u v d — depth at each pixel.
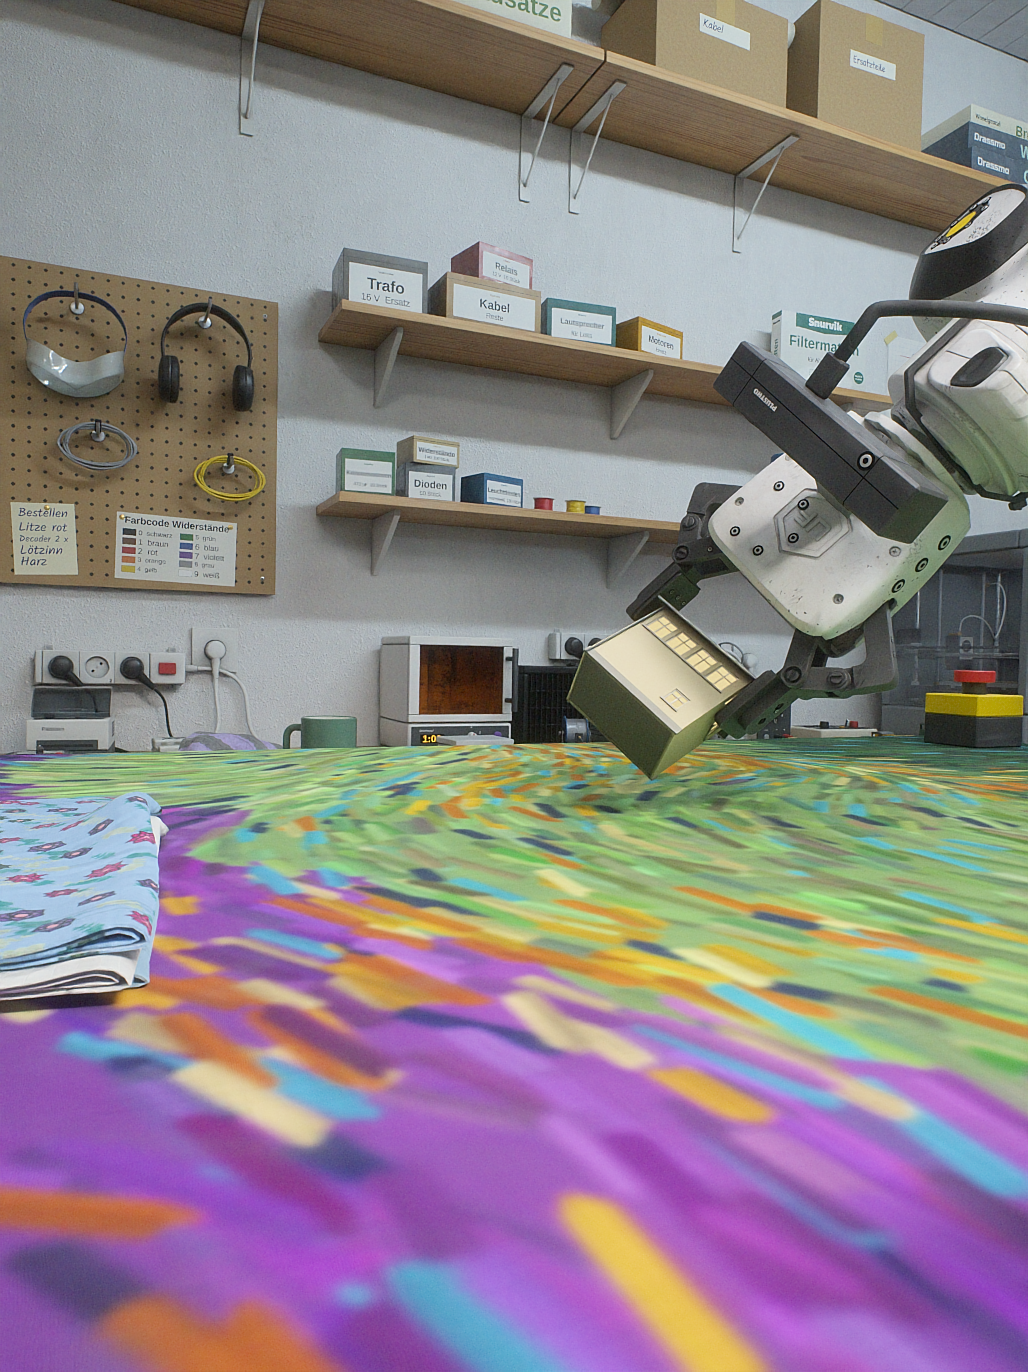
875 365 2.447
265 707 1.845
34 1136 0.160
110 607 1.723
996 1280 0.128
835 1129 0.168
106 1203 0.141
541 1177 0.151
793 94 2.130
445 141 1.948
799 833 0.460
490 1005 0.224
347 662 1.908
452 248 1.964
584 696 0.509
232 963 0.251
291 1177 0.149
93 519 1.688
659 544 2.200
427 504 1.753
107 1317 0.117
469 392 1.992
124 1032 0.204
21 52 1.630
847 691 0.475
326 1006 0.222
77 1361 0.110
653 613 0.521
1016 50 2.578
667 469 2.201
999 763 0.813
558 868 0.372
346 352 1.882
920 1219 0.141
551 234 2.055
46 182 1.654
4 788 0.554
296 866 0.367
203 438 1.759
